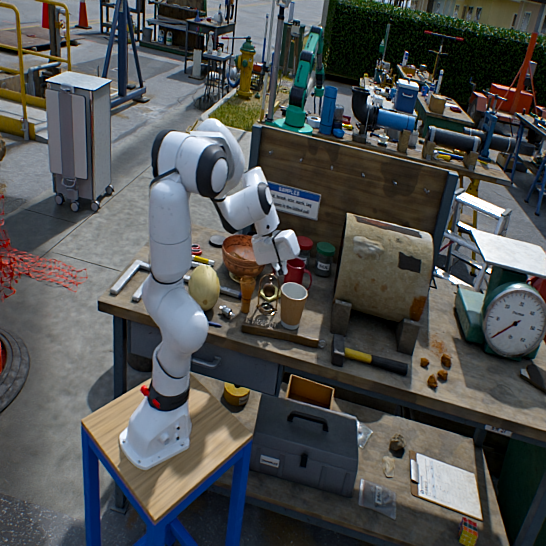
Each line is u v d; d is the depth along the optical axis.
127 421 1.429
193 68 9.872
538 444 1.587
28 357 2.691
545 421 1.550
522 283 1.703
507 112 10.000
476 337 1.818
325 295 1.952
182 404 1.357
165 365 1.286
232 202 1.525
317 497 1.927
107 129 4.378
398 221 2.070
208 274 1.681
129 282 1.788
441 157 4.332
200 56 9.801
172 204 1.117
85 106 3.875
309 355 1.618
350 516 1.883
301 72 3.858
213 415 1.505
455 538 1.883
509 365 1.771
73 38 10.576
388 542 1.858
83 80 4.115
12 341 2.730
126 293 1.728
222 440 1.432
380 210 2.068
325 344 1.684
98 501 1.525
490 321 1.742
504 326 1.739
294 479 1.957
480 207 3.586
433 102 6.135
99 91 4.078
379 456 2.155
